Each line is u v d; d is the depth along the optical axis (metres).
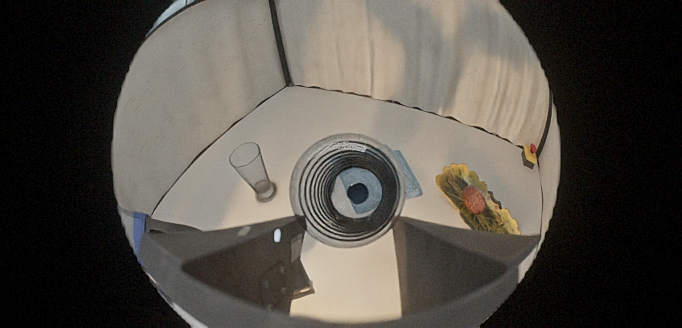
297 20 0.702
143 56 0.254
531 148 0.401
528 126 0.440
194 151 0.652
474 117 0.595
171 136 0.524
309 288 0.151
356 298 0.302
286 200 0.489
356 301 0.297
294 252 0.086
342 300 0.301
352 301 0.298
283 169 0.566
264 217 0.456
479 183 0.416
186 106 0.559
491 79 0.467
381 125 0.665
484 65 0.445
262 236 0.054
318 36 0.719
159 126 0.458
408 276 0.068
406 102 0.731
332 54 0.763
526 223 0.297
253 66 0.779
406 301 0.062
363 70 0.749
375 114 0.714
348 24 0.631
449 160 0.521
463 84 0.556
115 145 0.223
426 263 0.053
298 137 0.664
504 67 0.392
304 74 0.901
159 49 0.326
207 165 0.617
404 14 0.497
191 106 0.580
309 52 0.814
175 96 0.495
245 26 0.636
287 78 0.942
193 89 0.560
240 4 0.544
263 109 0.840
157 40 0.287
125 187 0.304
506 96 0.460
